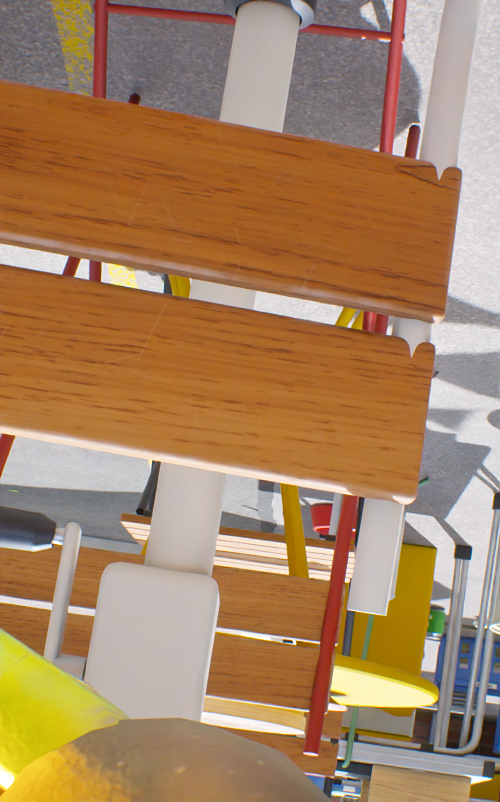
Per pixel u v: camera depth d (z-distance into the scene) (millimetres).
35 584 1863
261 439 689
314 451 691
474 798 7065
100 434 681
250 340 697
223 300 1278
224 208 698
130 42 2258
